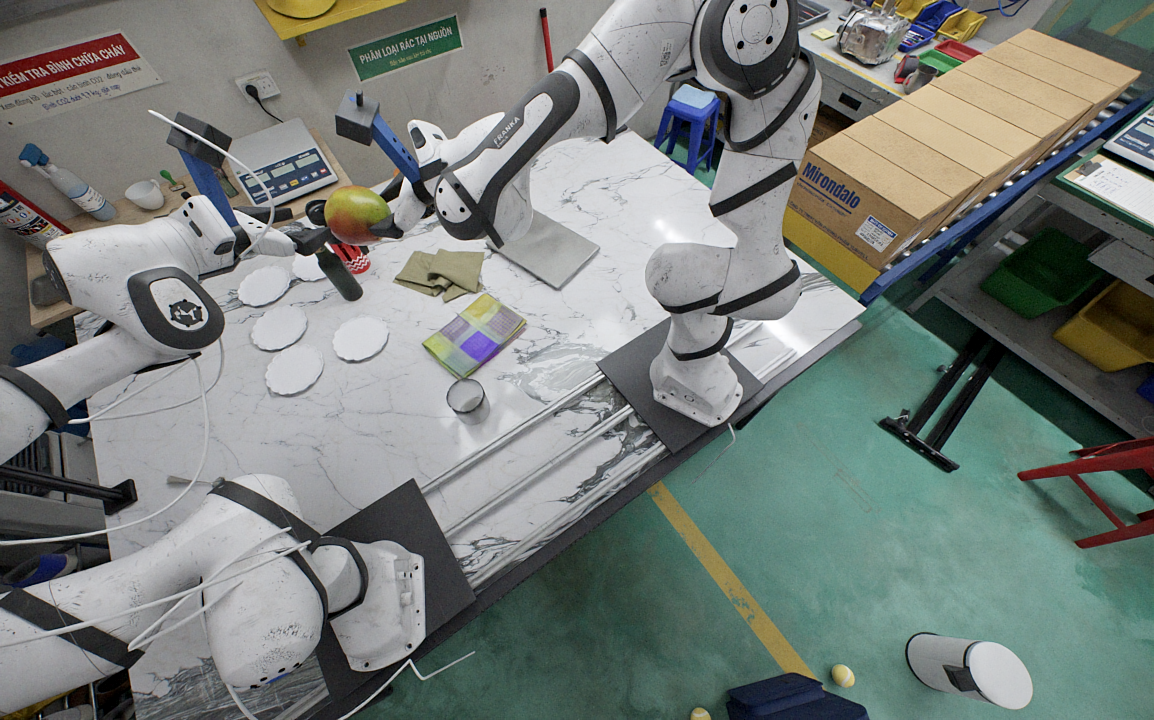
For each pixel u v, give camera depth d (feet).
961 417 6.036
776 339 3.515
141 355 1.963
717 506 5.719
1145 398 5.542
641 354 3.386
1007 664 4.060
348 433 3.236
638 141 4.811
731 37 1.466
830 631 5.007
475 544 2.831
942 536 5.457
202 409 3.371
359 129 1.946
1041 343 6.000
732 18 1.439
